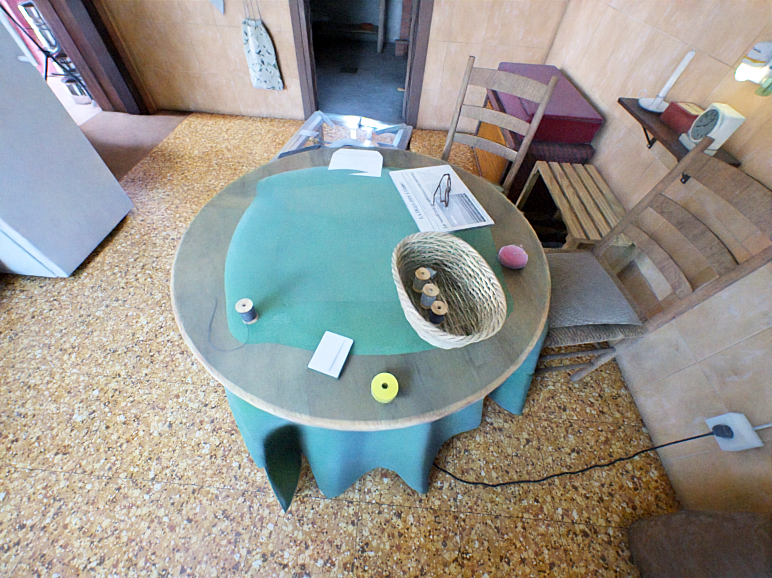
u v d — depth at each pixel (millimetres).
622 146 1451
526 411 1222
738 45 990
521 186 1834
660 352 1169
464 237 764
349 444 771
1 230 1275
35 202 1334
